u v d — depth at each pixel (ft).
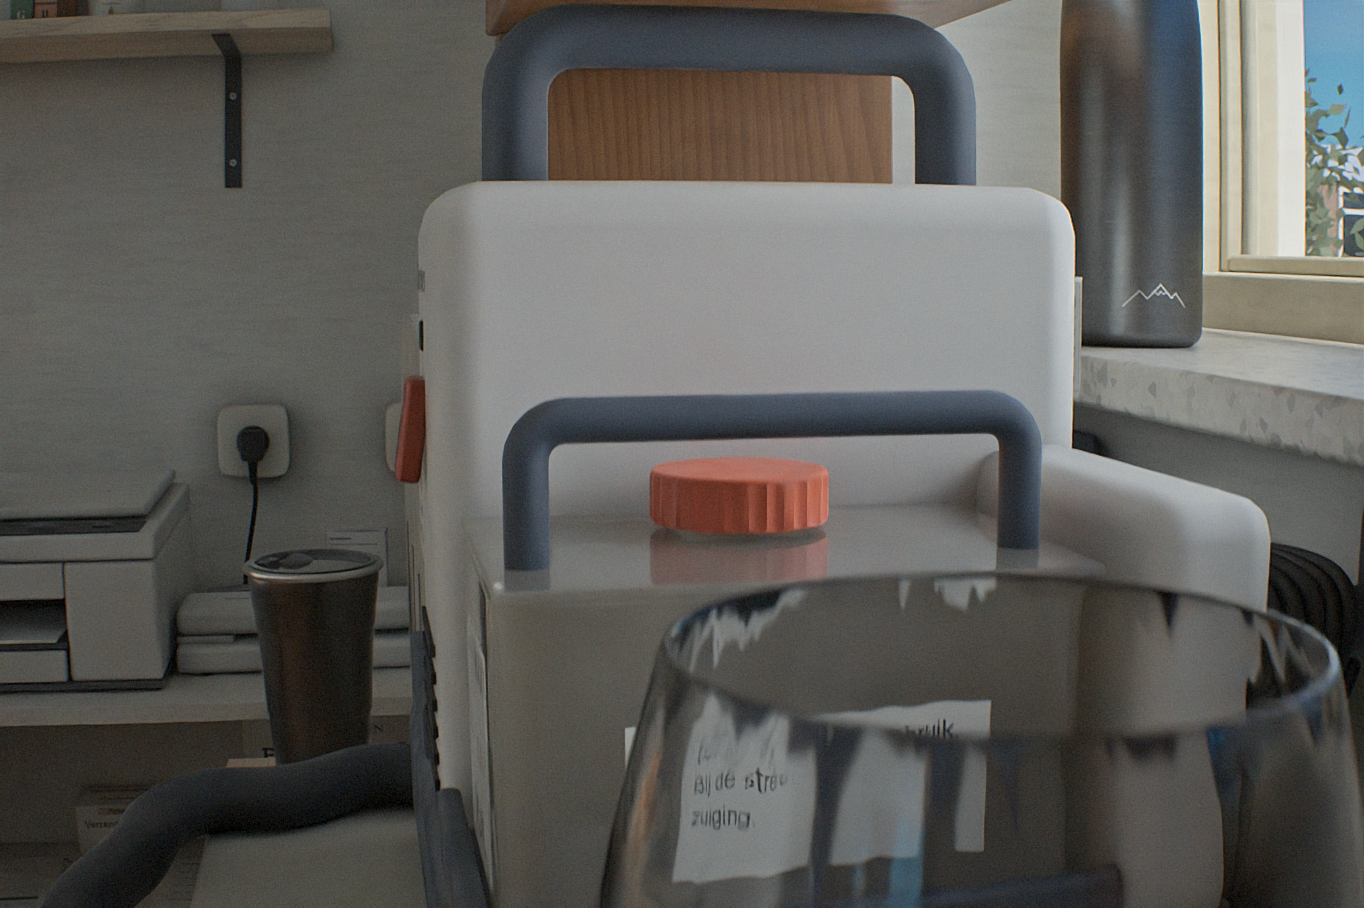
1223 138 3.115
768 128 2.583
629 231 1.611
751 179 2.589
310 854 2.294
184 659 5.148
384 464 6.366
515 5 2.210
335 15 6.094
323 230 6.199
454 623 1.641
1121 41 2.227
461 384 1.605
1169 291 2.270
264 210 6.144
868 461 1.691
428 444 1.655
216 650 5.167
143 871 2.059
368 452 6.348
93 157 5.984
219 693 4.972
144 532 4.904
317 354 6.258
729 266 1.635
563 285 1.606
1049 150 3.251
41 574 4.847
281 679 3.675
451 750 1.665
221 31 5.386
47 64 5.898
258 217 6.143
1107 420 2.297
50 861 5.911
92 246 6.030
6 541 4.812
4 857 5.962
